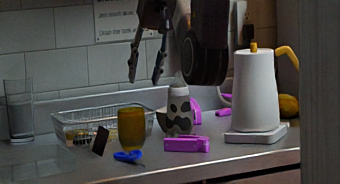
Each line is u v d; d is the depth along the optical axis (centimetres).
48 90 253.4
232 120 226.8
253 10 273.9
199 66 175.6
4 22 245.2
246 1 272.4
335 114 156.2
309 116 156.7
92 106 257.7
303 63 155.1
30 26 248.4
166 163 207.3
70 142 235.9
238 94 223.3
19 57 248.4
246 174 219.0
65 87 255.4
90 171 204.1
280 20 275.3
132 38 261.6
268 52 221.7
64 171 202.6
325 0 152.8
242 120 223.0
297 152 216.1
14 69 248.3
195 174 205.1
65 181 196.1
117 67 261.2
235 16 274.0
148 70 265.6
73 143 233.0
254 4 273.8
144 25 205.4
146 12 203.6
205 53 175.8
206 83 179.4
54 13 250.8
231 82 276.0
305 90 155.9
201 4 173.6
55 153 226.2
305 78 155.5
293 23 266.9
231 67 277.3
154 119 265.6
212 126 248.9
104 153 222.5
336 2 152.6
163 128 244.2
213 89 273.7
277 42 278.9
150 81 266.4
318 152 157.7
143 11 203.7
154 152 220.0
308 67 155.1
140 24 205.7
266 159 212.6
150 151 221.4
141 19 204.8
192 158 210.8
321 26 153.6
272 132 223.0
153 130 248.5
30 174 203.7
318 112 156.4
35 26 249.0
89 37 256.2
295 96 270.5
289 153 215.2
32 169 208.7
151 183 200.6
